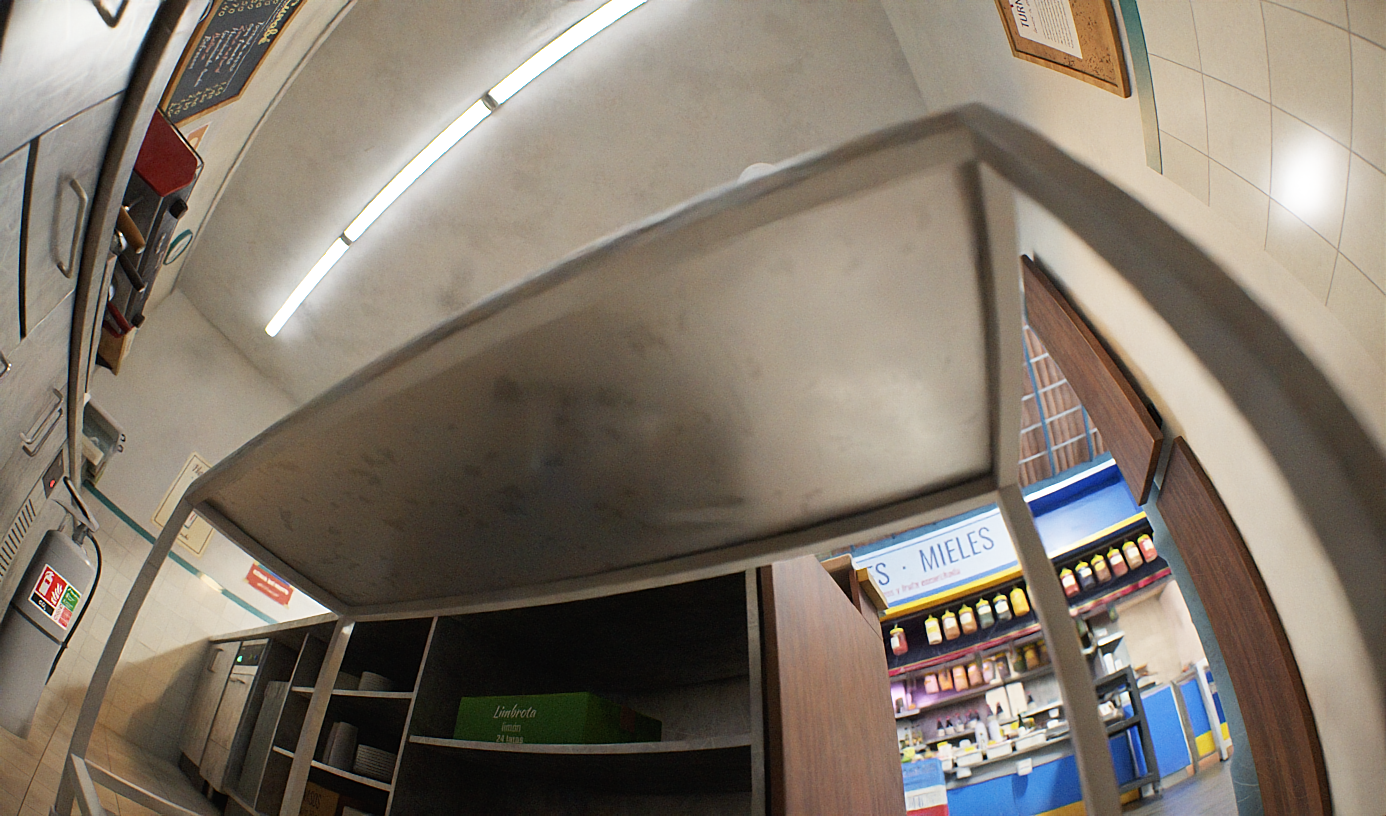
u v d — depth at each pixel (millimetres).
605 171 2314
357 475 592
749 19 1806
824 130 2125
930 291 388
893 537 13319
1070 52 733
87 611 1543
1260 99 317
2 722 343
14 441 493
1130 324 1046
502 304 395
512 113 2112
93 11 177
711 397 477
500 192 2386
